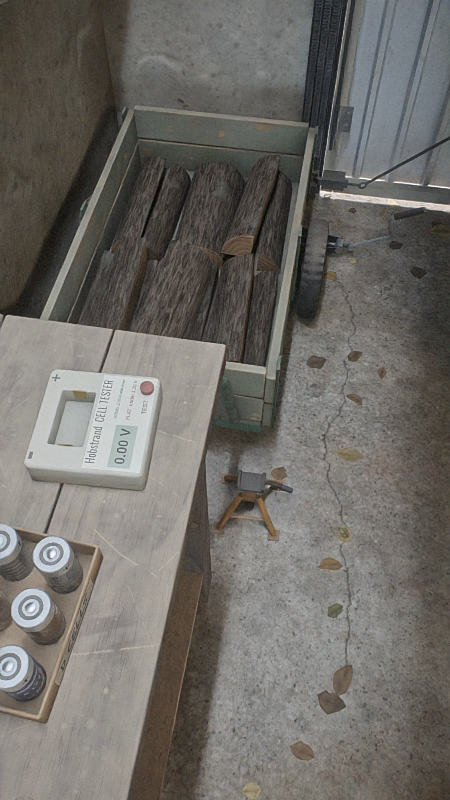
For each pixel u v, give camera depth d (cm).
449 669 132.6
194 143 178.5
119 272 145.0
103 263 157.2
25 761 53.7
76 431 69.2
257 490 139.9
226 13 167.0
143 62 181.9
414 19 166.7
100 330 78.2
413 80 177.4
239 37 171.5
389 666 133.0
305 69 175.5
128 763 53.6
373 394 168.8
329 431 162.9
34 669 53.0
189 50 176.7
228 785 121.9
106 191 160.2
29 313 154.8
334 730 126.7
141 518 65.2
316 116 181.0
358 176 205.5
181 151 180.4
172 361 75.6
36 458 65.3
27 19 132.8
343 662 133.5
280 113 187.4
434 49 171.9
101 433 66.7
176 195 173.9
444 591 141.2
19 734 54.8
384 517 150.5
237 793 121.2
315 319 182.5
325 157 198.5
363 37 172.5
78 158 171.5
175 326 139.2
